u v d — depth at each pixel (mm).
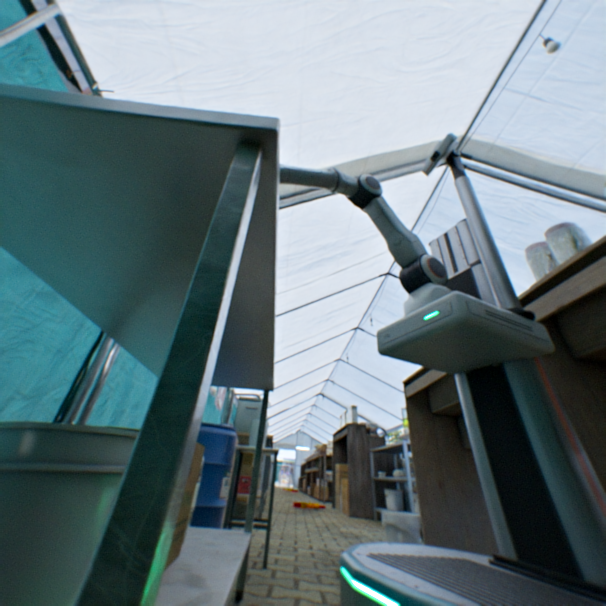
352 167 2406
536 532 669
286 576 1535
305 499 7728
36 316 1178
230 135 431
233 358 1260
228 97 1558
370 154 2379
